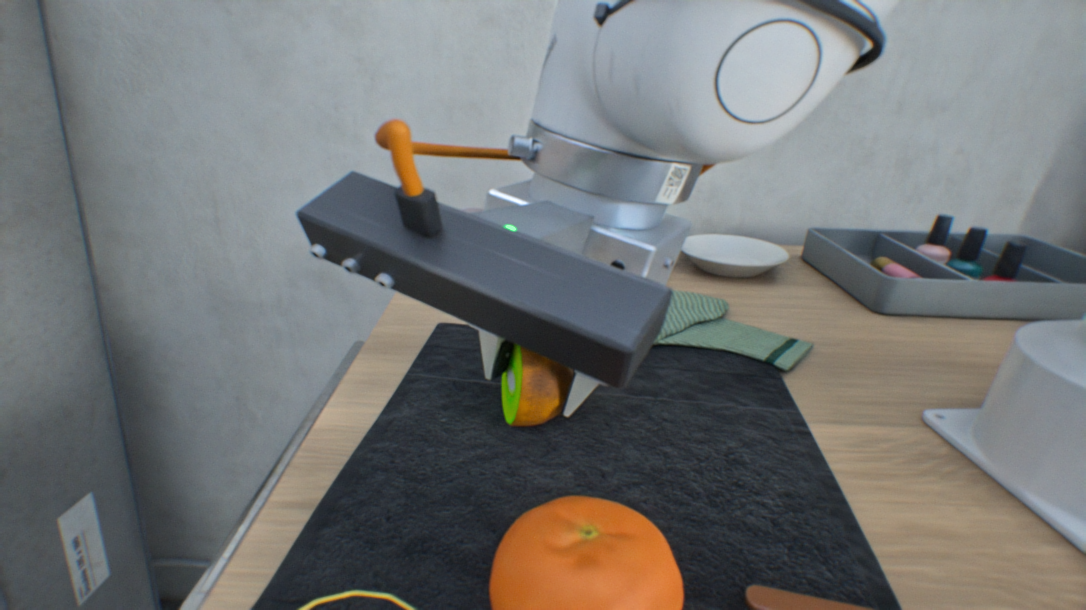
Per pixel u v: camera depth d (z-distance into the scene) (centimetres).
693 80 17.3
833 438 34.2
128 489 73.7
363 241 19.3
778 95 17.7
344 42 63.9
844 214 71.7
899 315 51.9
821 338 46.9
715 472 30.5
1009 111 66.2
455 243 19.0
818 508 28.2
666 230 26.6
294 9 62.5
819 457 31.9
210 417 86.3
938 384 40.6
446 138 68.3
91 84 66.1
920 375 41.7
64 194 61.2
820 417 36.2
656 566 19.2
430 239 19.2
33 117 56.8
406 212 18.7
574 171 23.6
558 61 23.1
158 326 79.7
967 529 27.7
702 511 27.8
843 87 65.3
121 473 72.1
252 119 67.6
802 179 69.8
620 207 24.7
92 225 73.4
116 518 71.3
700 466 30.9
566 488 28.9
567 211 24.6
